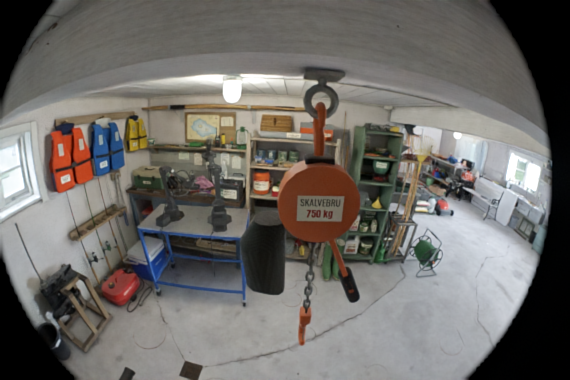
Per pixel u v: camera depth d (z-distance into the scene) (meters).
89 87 0.286
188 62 0.229
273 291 0.326
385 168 2.040
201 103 2.333
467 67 0.159
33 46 0.189
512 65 0.136
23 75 0.211
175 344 1.268
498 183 3.563
